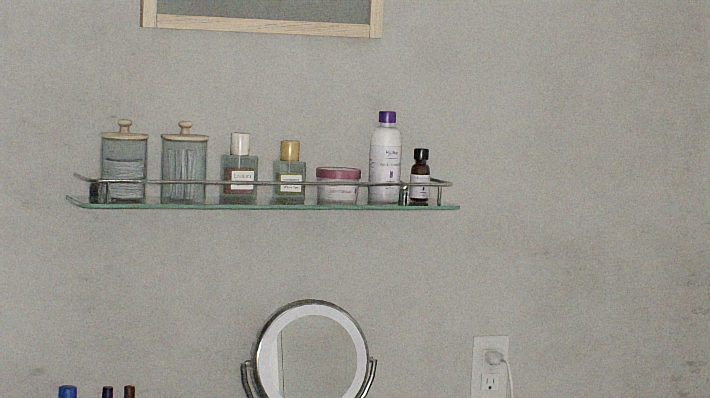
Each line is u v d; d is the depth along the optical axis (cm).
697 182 290.1
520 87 275.0
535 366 282.1
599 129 281.6
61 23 245.3
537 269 280.1
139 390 256.2
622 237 285.7
